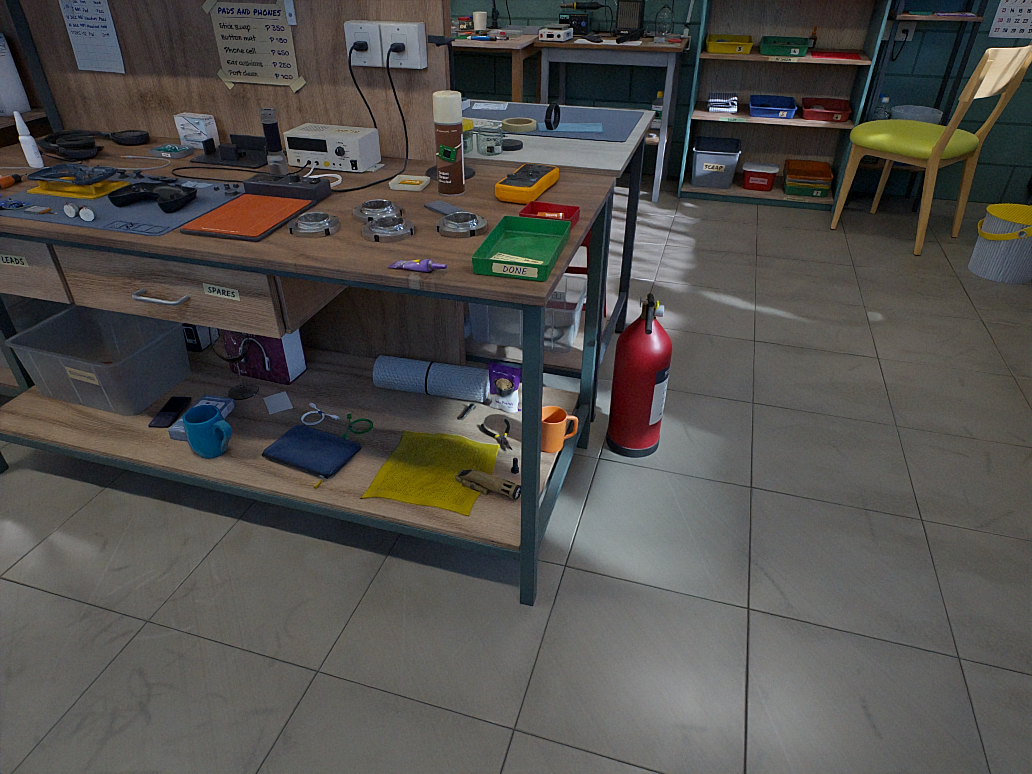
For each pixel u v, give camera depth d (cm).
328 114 166.4
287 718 126.7
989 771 119.0
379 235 121.1
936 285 280.9
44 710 128.2
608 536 164.6
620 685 132.2
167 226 126.7
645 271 292.8
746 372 225.8
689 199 371.2
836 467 185.8
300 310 131.7
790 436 197.2
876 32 314.7
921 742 123.0
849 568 156.4
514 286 106.5
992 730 124.9
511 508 148.3
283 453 160.6
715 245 316.9
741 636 141.4
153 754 121.3
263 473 158.0
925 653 138.1
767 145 379.5
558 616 145.4
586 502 174.4
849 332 248.2
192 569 156.2
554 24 344.2
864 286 280.2
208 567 156.7
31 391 186.2
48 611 146.7
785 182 359.8
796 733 124.3
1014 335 246.2
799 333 247.6
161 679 133.4
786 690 131.3
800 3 341.0
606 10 368.9
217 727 125.3
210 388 187.3
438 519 145.6
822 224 339.3
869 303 267.4
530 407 118.7
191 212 133.6
